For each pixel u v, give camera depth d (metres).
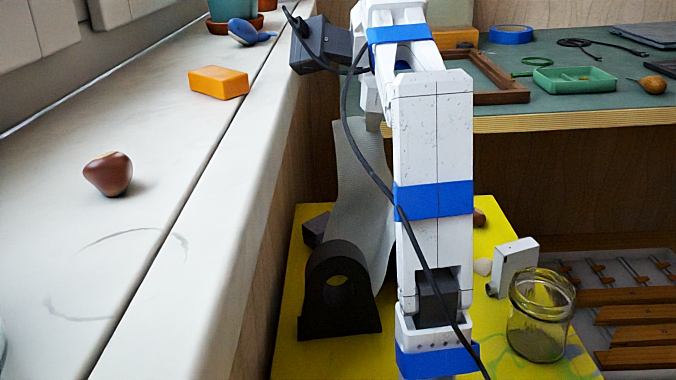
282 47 0.632
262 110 0.401
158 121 0.390
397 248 0.326
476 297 0.547
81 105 0.443
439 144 0.299
